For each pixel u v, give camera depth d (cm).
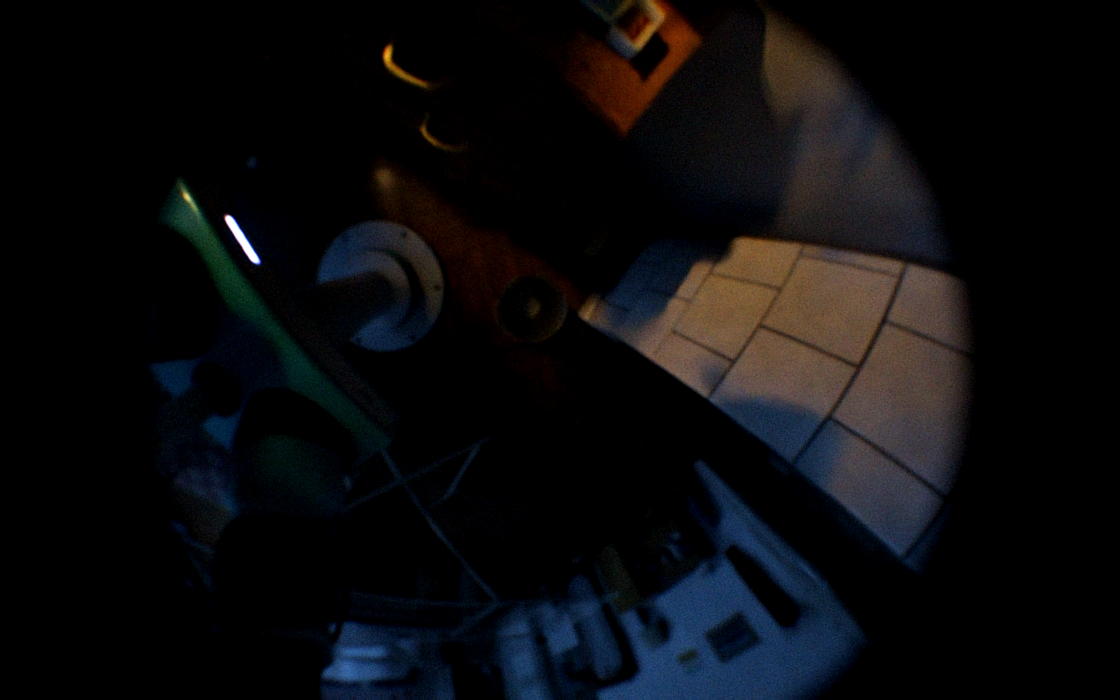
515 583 250.0
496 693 230.8
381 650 160.9
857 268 32.7
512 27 11.0
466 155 44.2
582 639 205.0
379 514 71.3
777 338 45.1
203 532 100.3
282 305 23.8
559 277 113.2
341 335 47.4
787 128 31.3
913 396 20.5
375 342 96.1
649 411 173.0
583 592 238.5
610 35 11.9
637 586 185.6
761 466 319.8
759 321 50.0
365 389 34.3
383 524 69.0
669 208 92.9
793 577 118.1
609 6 9.9
